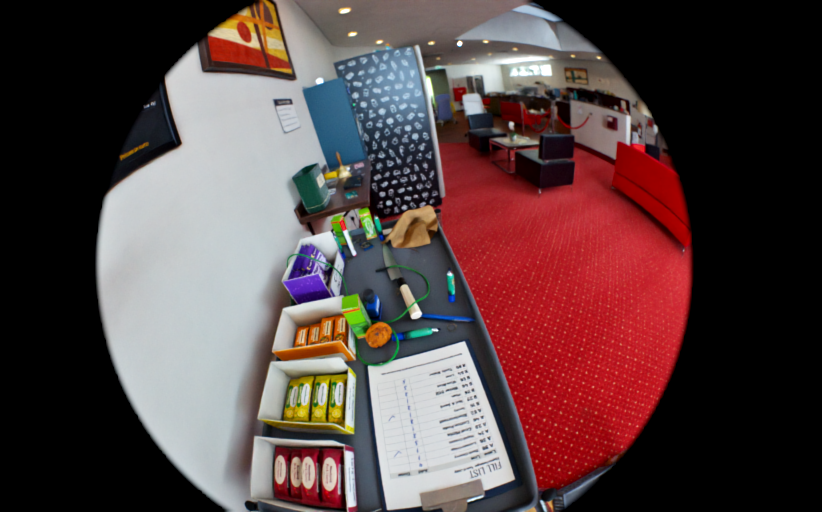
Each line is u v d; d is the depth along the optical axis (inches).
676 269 43.26
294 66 46.02
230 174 22.49
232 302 20.26
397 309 22.93
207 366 14.65
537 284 61.19
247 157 26.25
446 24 109.03
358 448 13.46
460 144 194.24
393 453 12.70
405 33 126.64
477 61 322.84
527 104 321.70
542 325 51.20
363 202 39.70
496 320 56.23
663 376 25.42
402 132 84.24
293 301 25.84
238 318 20.58
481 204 102.00
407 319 21.74
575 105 130.34
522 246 74.81
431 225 32.39
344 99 54.88
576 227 75.53
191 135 15.47
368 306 21.59
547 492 7.13
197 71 13.66
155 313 10.83
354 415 15.52
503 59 286.06
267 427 14.65
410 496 10.06
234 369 17.80
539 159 91.81
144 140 9.24
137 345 8.36
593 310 48.91
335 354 18.59
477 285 66.71
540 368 43.33
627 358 35.34
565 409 34.33
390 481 11.12
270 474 10.90
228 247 21.18
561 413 34.07
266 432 14.26
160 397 8.72
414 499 9.85
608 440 24.19
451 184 125.52
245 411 16.97
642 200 66.81
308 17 61.54
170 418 8.70
